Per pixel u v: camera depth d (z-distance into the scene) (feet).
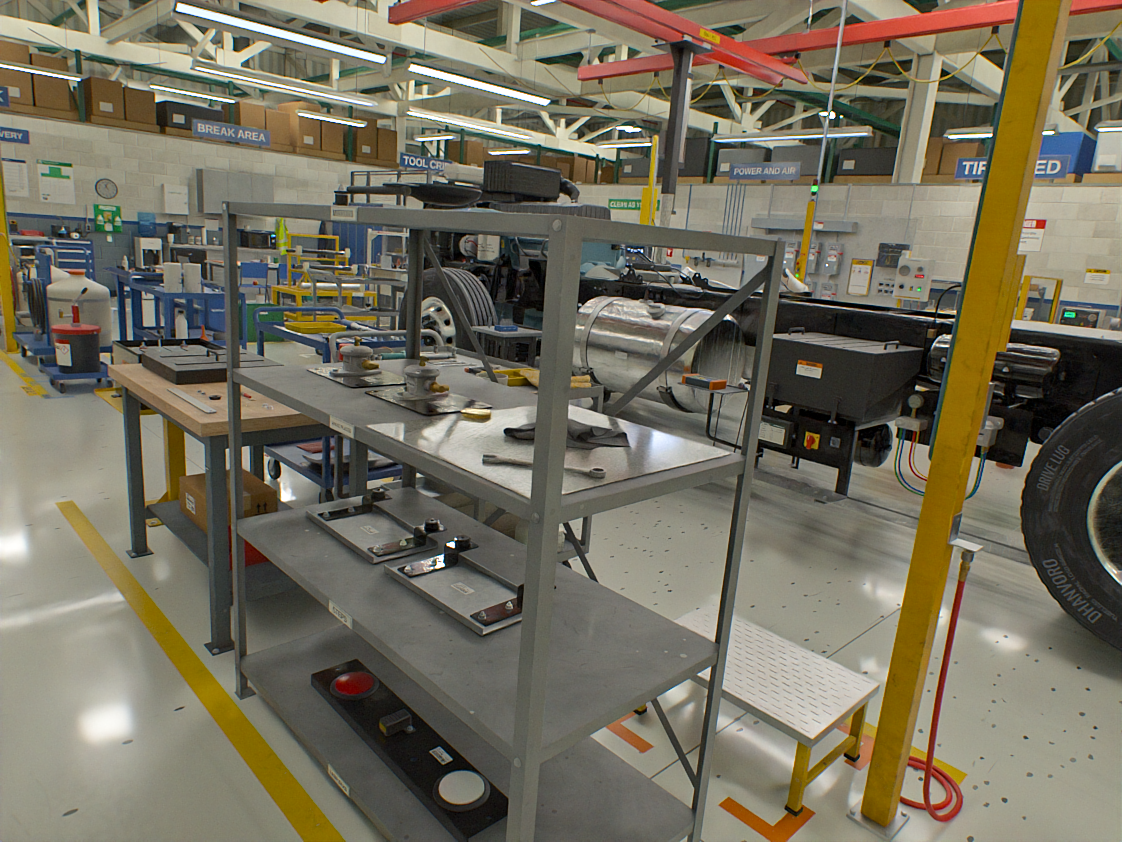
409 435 4.937
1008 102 5.081
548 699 4.657
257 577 8.475
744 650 7.445
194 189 41.381
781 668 7.170
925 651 5.945
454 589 5.956
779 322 14.498
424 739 6.223
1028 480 9.356
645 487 4.327
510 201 21.012
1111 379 10.785
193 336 18.456
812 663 7.306
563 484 4.187
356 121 41.974
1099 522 8.989
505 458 4.512
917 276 24.869
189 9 25.042
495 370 10.027
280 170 44.378
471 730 6.563
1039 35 4.914
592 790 5.957
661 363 5.602
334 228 46.007
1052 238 30.609
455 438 4.956
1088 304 29.969
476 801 5.565
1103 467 8.766
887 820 6.280
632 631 5.572
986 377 5.467
